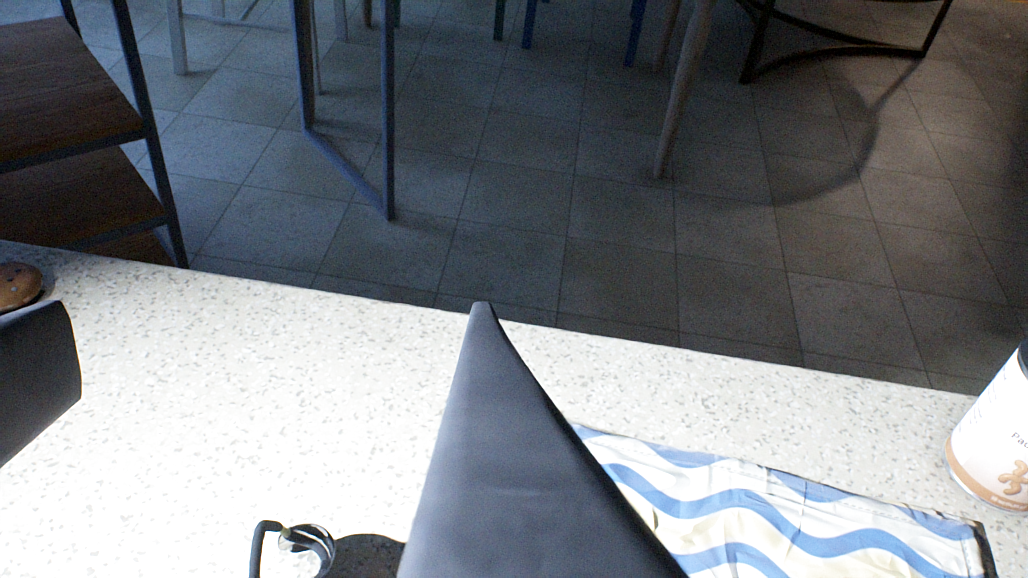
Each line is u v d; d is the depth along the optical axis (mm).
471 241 2174
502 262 2124
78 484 522
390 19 1814
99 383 581
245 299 657
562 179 2431
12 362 130
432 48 2954
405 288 2013
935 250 2361
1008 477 561
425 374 619
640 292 2094
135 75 1539
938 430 632
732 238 2304
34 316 136
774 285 2170
